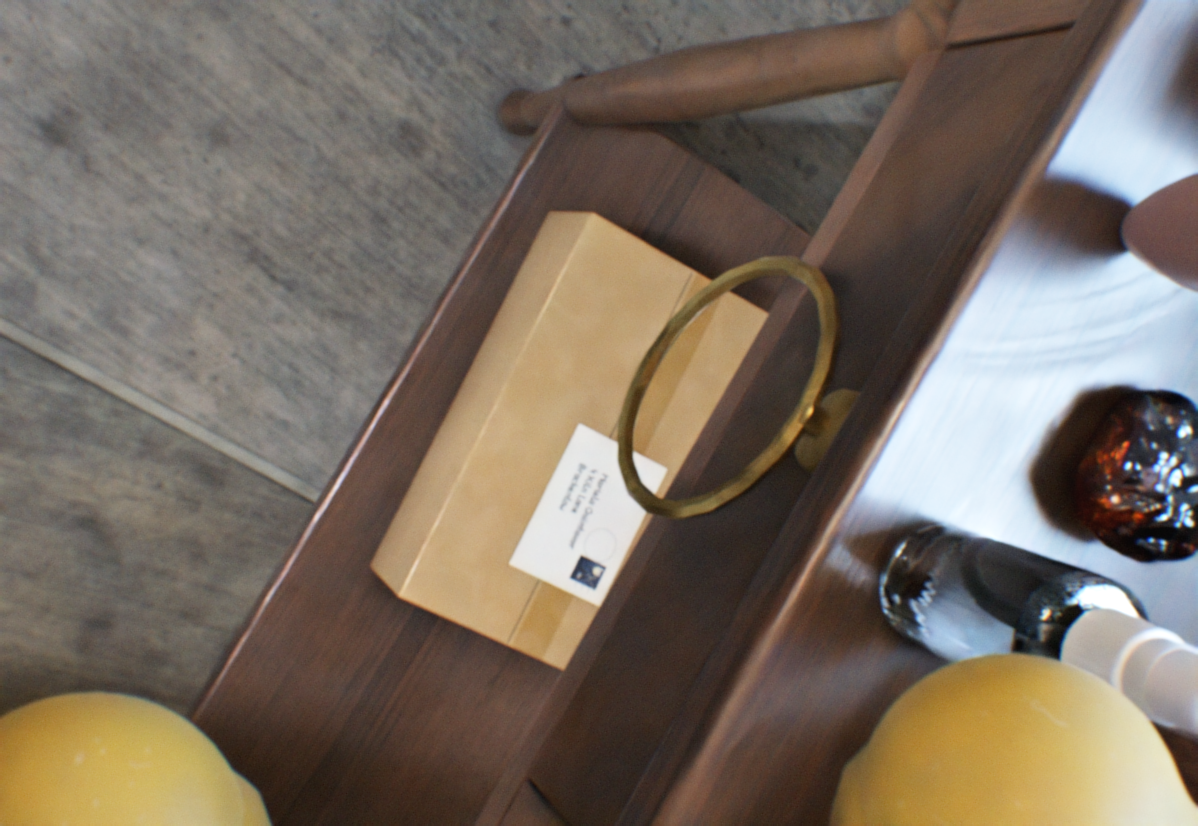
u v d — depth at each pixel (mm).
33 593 1140
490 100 1213
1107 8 460
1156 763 88
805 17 1296
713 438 592
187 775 89
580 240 980
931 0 641
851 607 446
